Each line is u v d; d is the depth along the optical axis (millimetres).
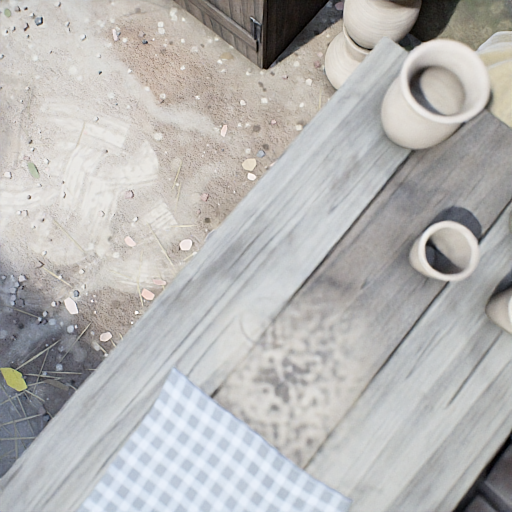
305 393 512
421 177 549
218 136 1134
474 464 500
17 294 1075
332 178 549
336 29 1178
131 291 1076
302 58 1165
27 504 494
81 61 1164
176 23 1180
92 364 1051
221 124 1139
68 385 1044
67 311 1069
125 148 1129
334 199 545
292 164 552
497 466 512
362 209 544
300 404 510
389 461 501
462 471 499
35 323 1065
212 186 1115
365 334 521
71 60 1165
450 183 548
